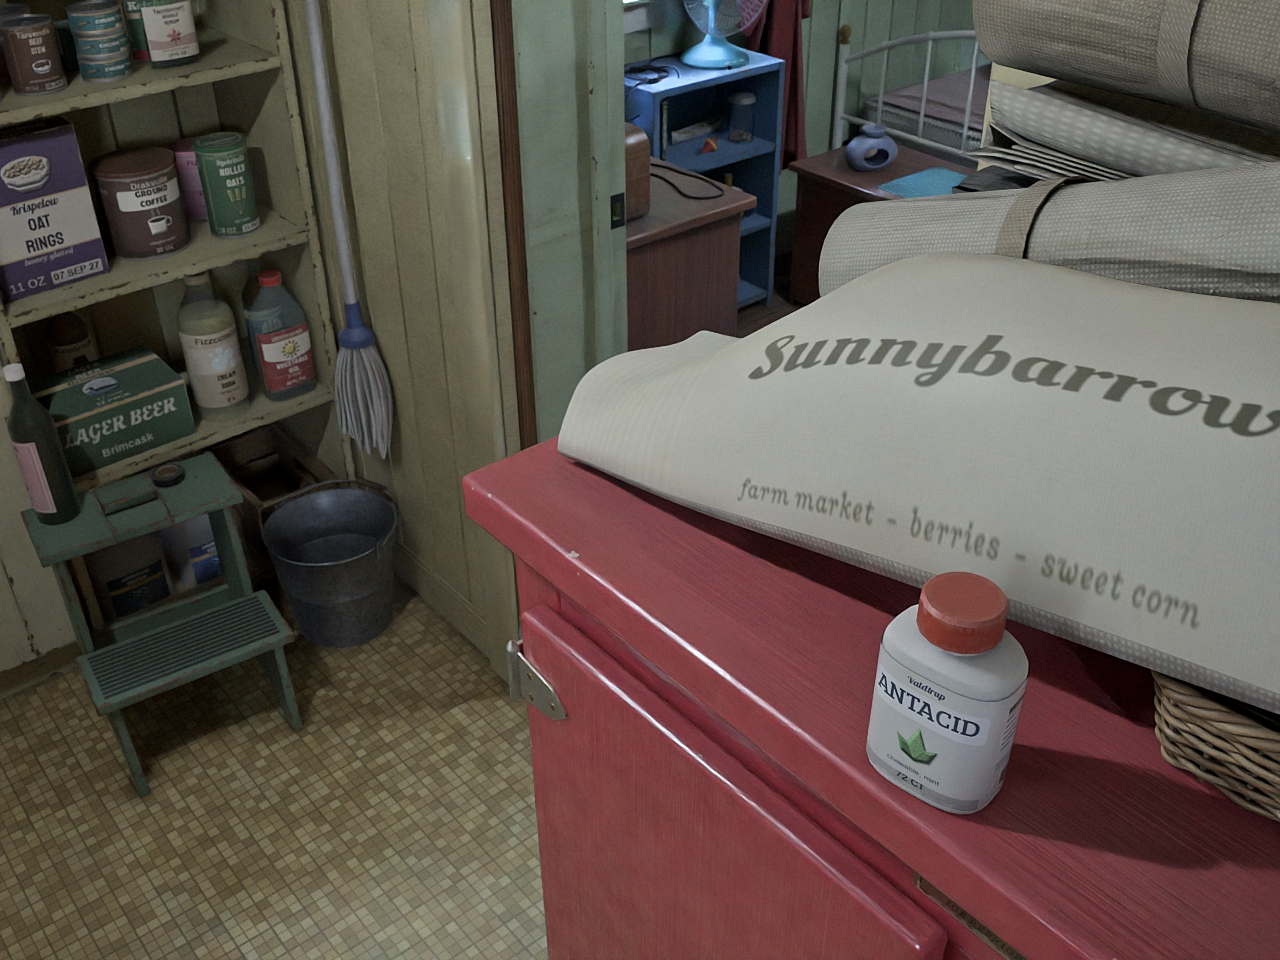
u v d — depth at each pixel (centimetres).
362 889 204.5
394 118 202.1
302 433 282.4
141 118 242.5
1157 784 58.5
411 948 194.9
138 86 205.1
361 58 203.4
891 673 55.5
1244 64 76.5
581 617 82.4
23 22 197.3
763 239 379.7
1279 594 49.9
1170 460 52.3
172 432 240.1
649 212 239.1
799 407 66.0
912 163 366.1
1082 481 54.9
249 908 201.2
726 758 72.5
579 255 203.5
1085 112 85.4
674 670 69.0
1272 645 50.5
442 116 185.8
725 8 330.4
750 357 70.4
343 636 253.4
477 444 217.2
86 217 215.1
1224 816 56.8
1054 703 63.3
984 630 52.0
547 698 84.8
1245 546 50.5
